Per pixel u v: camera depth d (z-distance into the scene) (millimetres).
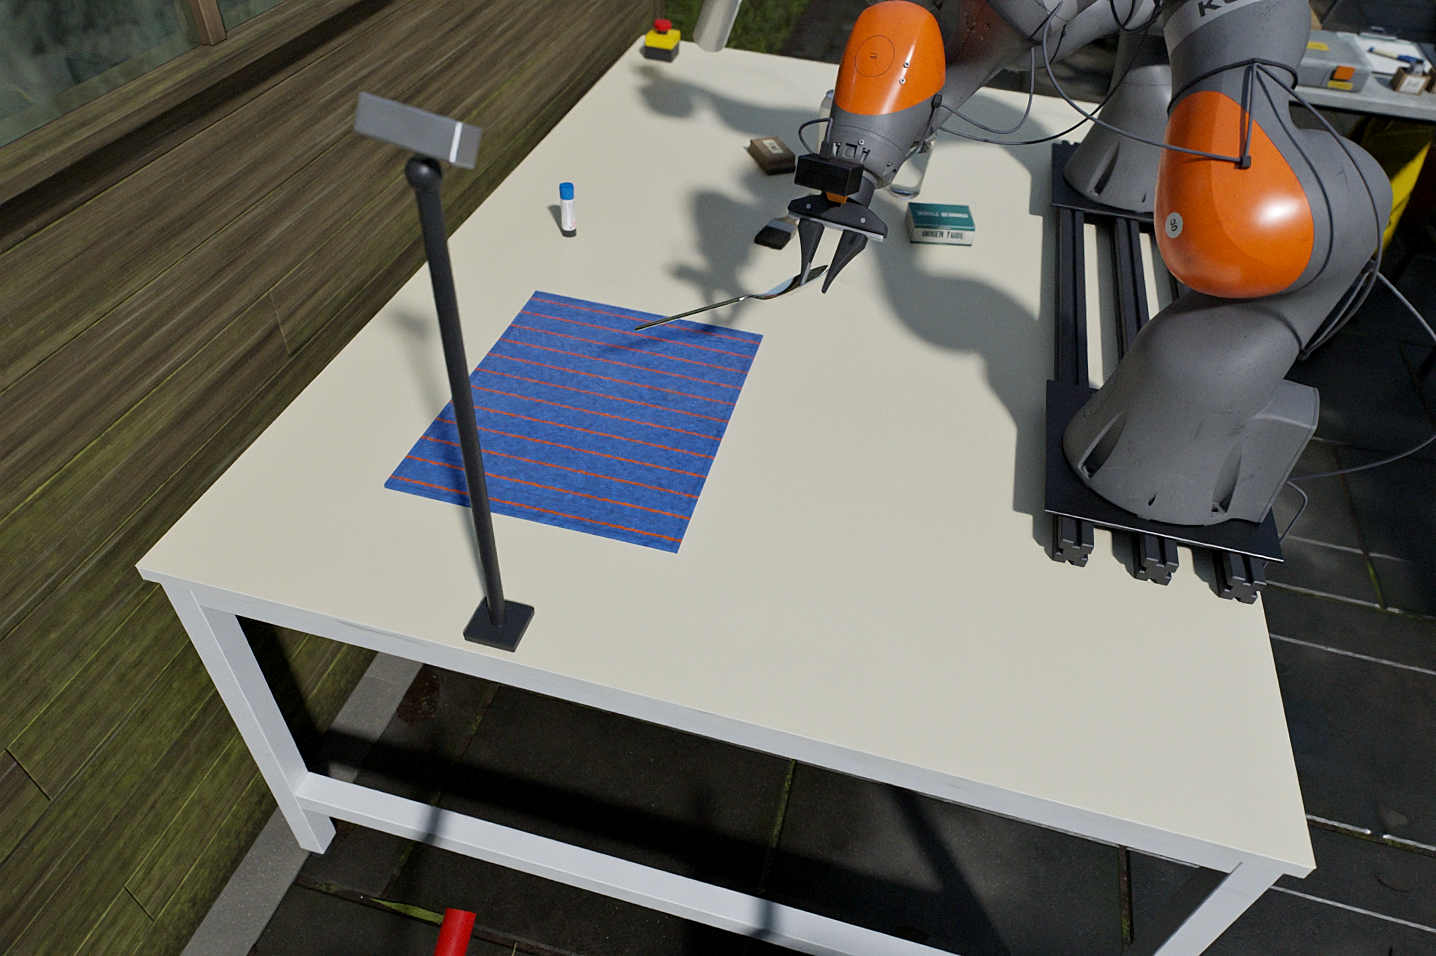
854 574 1172
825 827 1724
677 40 2346
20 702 1081
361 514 1197
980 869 1686
